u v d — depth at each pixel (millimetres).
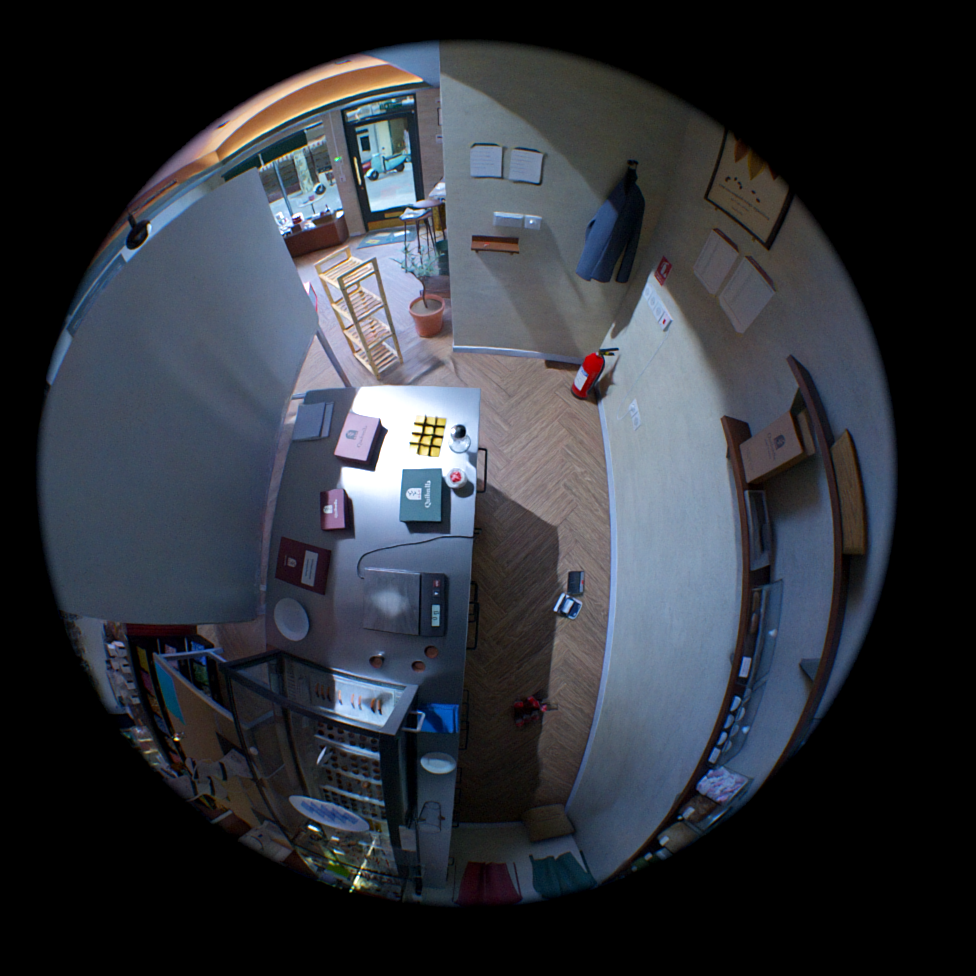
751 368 555
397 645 742
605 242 994
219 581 613
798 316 258
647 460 1355
